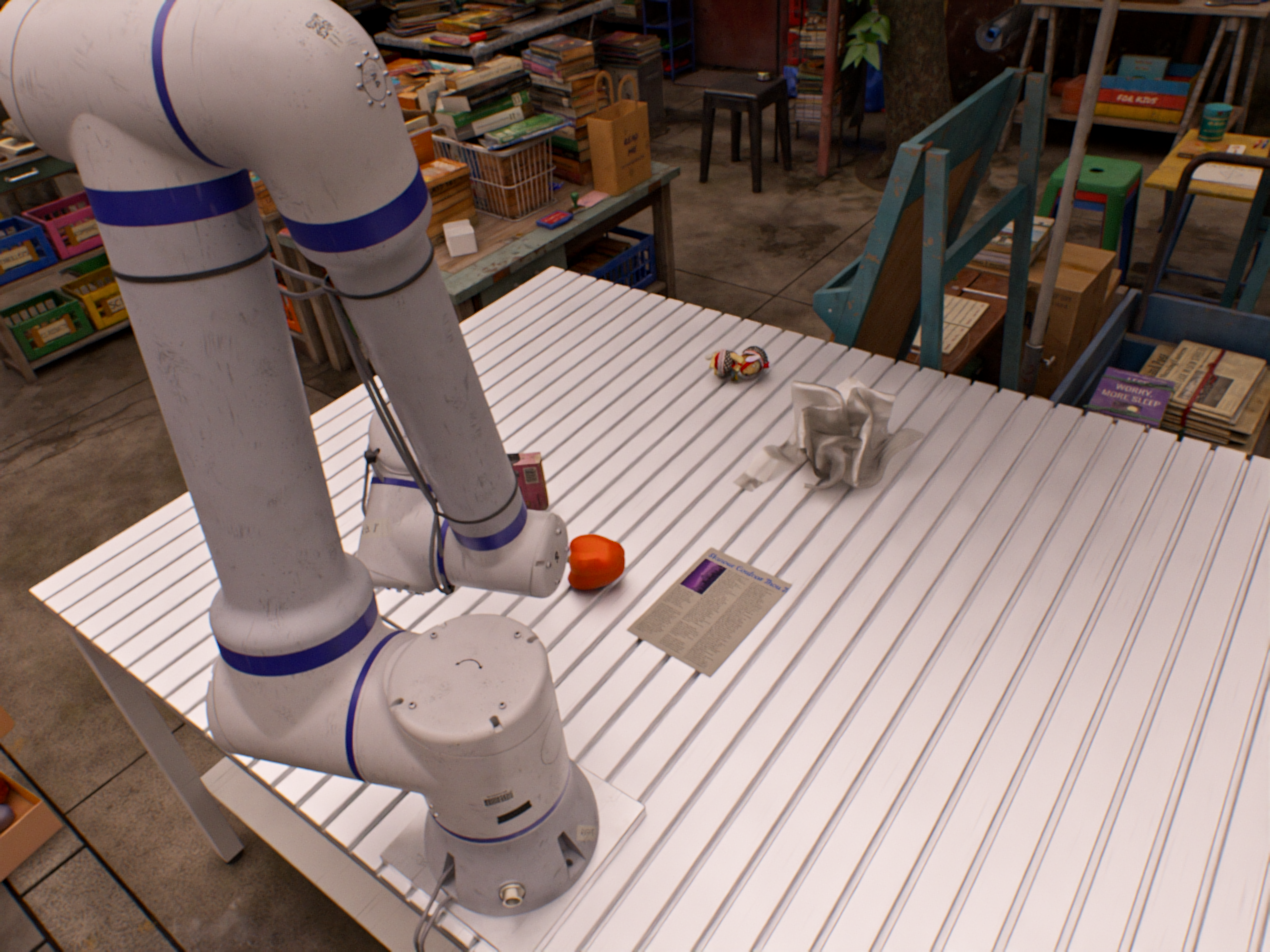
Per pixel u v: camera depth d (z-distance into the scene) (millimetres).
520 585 1038
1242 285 3447
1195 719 1134
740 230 4297
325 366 3632
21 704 2400
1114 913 963
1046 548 1380
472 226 3176
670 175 3430
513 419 1765
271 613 869
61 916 1938
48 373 3769
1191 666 1194
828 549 1416
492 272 2884
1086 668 1205
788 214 4391
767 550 1426
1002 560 1368
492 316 2099
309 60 601
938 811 1066
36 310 3835
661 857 1050
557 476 1615
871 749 1137
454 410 855
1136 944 938
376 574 1064
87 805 2144
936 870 1013
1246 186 2993
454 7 4847
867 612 1310
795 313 3650
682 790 1114
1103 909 967
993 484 1502
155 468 3181
